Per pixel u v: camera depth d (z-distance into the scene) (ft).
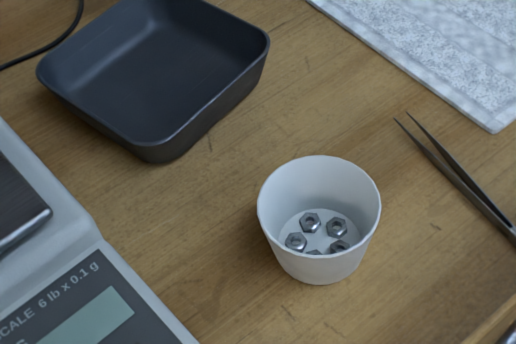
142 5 1.614
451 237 1.242
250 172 1.372
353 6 1.647
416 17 1.604
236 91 1.417
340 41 1.595
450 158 1.330
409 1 1.643
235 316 1.177
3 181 1.099
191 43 1.612
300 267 1.126
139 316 1.046
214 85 1.517
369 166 1.358
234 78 1.378
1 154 1.138
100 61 1.574
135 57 1.596
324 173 1.221
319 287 1.199
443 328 1.134
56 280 1.098
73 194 1.372
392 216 1.280
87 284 1.089
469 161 1.347
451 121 1.415
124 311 1.052
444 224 1.260
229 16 1.507
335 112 1.456
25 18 1.741
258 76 1.471
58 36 1.686
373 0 1.655
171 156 1.365
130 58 1.595
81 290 1.083
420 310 1.157
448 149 1.370
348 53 1.568
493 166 1.335
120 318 1.045
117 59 1.593
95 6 1.750
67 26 1.708
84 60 1.544
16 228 1.038
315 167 1.212
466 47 1.528
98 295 1.073
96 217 1.332
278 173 1.186
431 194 1.305
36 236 1.085
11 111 1.534
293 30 1.632
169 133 1.438
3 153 1.202
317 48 1.586
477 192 1.283
